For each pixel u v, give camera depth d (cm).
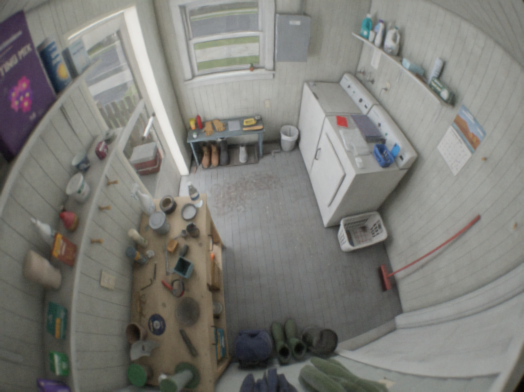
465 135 75.3
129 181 108.4
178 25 144.0
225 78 201.3
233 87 213.7
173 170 226.6
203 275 99.1
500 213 47.1
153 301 89.2
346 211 182.7
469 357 22.5
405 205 154.7
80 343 40.0
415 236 139.7
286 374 89.9
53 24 28.5
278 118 257.4
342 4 138.3
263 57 191.5
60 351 22.9
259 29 169.1
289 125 264.4
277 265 188.0
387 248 185.2
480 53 40.1
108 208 76.0
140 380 55.4
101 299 63.7
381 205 196.5
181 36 153.9
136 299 82.8
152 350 73.4
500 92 34.6
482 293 47.9
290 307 164.1
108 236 80.6
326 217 199.5
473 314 49.7
